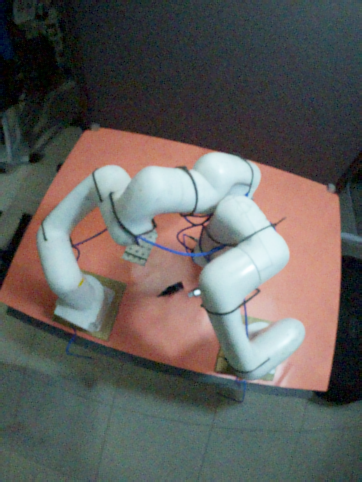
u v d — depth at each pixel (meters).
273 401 1.494
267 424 1.425
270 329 0.540
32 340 1.557
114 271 0.863
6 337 1.540
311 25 0.526
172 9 0.599
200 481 1.239
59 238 0.581
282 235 0.957
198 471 1.273
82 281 0.596
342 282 1.634
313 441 1.357
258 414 1.455
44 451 1.236
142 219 0.466
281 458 1.311
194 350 0.776
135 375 1.532
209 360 0.766
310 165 1.008
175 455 1.320
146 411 1.439
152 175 0.432
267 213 0.992
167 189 0.439
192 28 0.648
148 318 0.809
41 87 2.444
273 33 0.594
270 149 1.007
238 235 0.482
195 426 1.413
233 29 0.620
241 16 0.574
